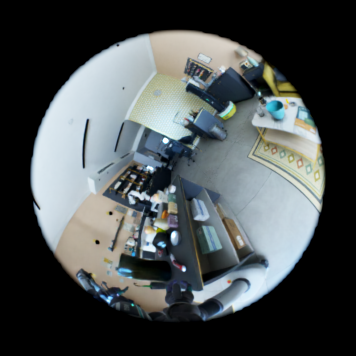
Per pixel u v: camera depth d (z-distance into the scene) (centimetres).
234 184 99.8
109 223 149.8
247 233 53.8
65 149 48.8
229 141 136.7
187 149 303.6
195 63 67.0
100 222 133.6
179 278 18.7
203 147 237.2
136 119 230.7
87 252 51.4
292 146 21.4
